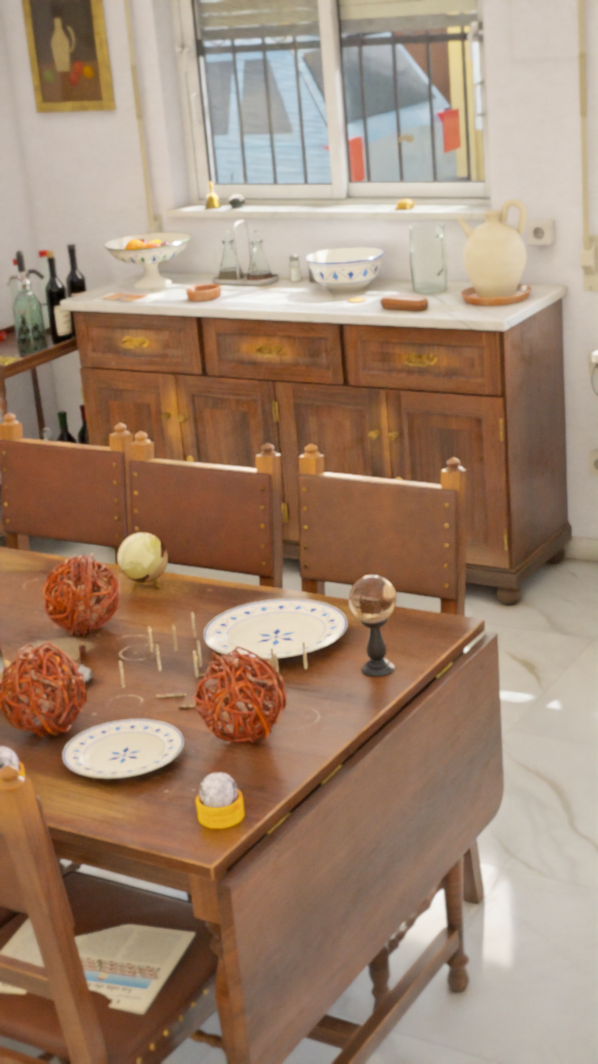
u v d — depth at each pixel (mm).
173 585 3173
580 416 4990
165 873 2347
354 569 3206
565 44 4608
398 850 2626
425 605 4905
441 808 2755
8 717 2582
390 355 4721
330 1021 2811
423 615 2926
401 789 2609
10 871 2161
